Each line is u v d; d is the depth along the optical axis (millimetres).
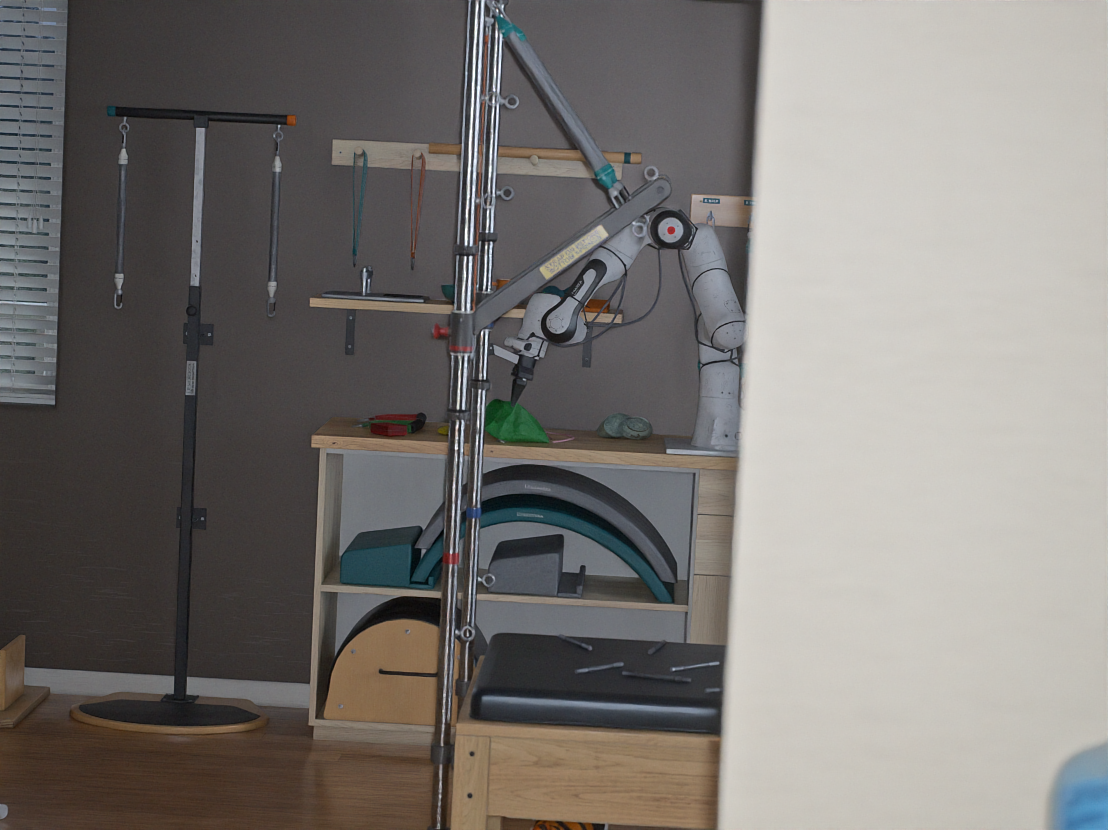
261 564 8531
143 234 8444
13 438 8522
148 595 8554
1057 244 2134
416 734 8130
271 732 8202
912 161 2132
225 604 8548
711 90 8333
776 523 2164
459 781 5700
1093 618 2161
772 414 2155
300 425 8483
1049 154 2127
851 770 2181
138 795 7383
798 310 2147
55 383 8512
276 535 8520
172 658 8571
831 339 2148
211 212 8429
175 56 8386
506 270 8411
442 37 8349
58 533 8546
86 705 8328
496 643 6220
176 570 8543
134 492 8524
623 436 8254
